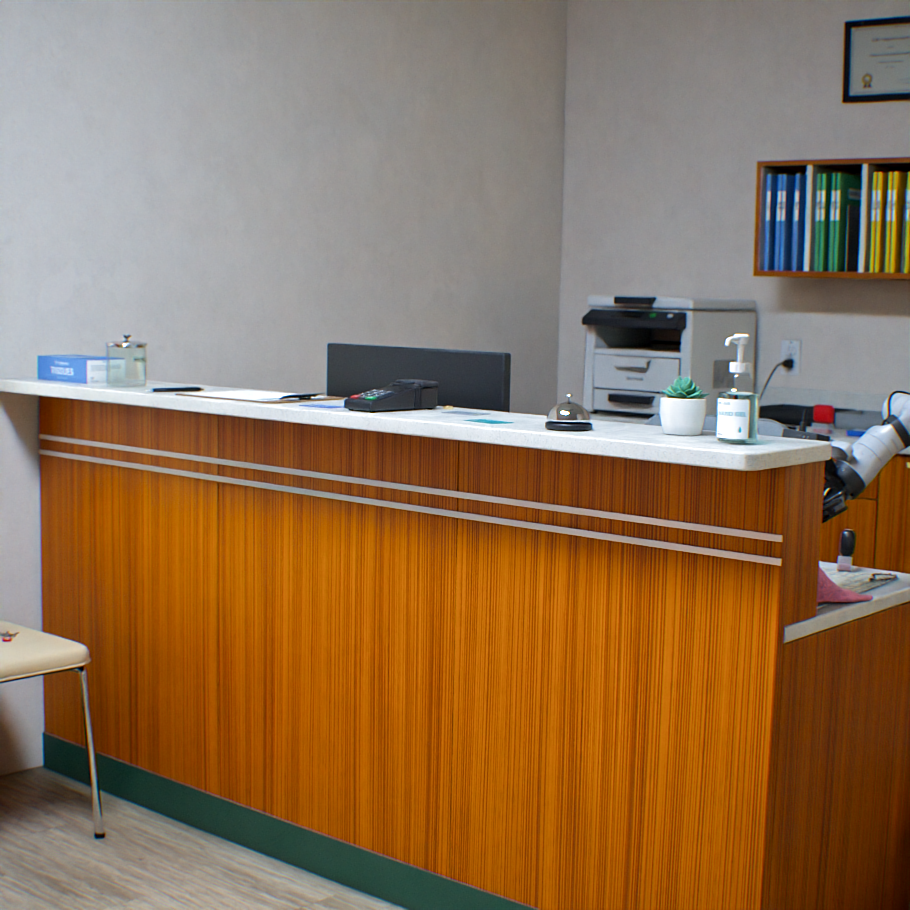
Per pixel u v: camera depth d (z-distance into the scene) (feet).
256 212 14.903
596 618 9.413
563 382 18.698
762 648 8.661
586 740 9.524
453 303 17.189
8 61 12.671
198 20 14.143
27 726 13.408
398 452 10.405
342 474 10.770
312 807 11.216
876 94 15.724
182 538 11.983
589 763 9.520
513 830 9.963
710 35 17.014
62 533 13.054
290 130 15.135
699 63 17.135
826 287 16.312
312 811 11.219
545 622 9.675
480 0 17.078
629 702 9.291
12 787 12.924
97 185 13.478
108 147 13.527
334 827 11.077
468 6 16.937
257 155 14.844
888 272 14.967
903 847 10.235
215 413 10.945
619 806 9.390
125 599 12.527
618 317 16.218
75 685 13.091
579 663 9.521
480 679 10.062
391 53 16.097
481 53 17.171
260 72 14.772
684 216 17.413
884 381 15.946
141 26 13.664
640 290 17.876
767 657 8.643
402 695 10.535
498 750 10.001
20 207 12.904
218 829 11.932
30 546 13.286
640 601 9.191
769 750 8.671
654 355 16.121
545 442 9.020
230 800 11.829
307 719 11.182
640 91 17.679
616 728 9.367
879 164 15.045
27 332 13.074
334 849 11.075
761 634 8.659
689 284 17.434
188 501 11.903
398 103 16.245
